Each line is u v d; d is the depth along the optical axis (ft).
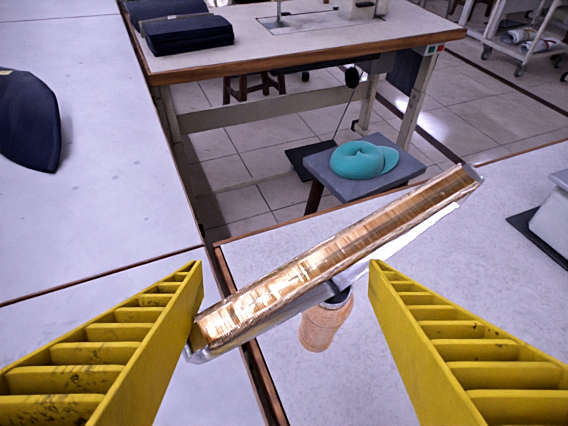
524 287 1.838
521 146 7.156
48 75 3.264
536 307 1.759
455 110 8.092
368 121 6.899
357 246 0.477
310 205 4.652
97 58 3.560
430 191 0.518
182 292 0.390
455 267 1.910
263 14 4.701
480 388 0.271
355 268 0.621
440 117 7.853
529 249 2.019
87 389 0.266
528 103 8.426
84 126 2.716
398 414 1.400
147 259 1.877
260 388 2.608
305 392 1.442
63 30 4.023
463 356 0.297
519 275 1.890
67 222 2.033
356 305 1.726
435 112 7.999
